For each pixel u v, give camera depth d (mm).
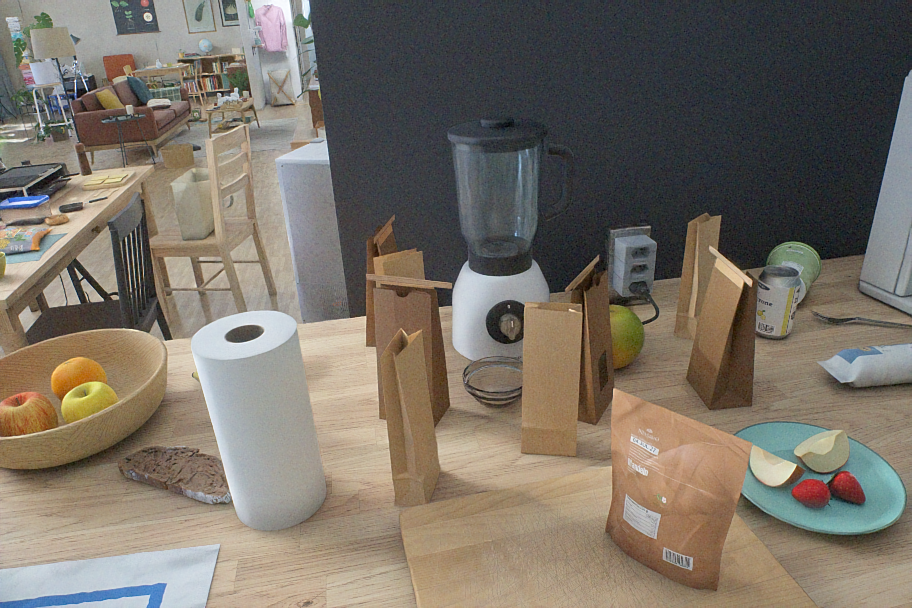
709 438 537
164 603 634
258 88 10317
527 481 777
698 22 1160
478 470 800
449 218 1228
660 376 973
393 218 1095
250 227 3359
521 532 674
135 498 781
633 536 620
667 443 569
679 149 1261
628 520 619
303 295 3094
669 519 584
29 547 711
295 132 8347
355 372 1030
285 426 677
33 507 772
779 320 1032
